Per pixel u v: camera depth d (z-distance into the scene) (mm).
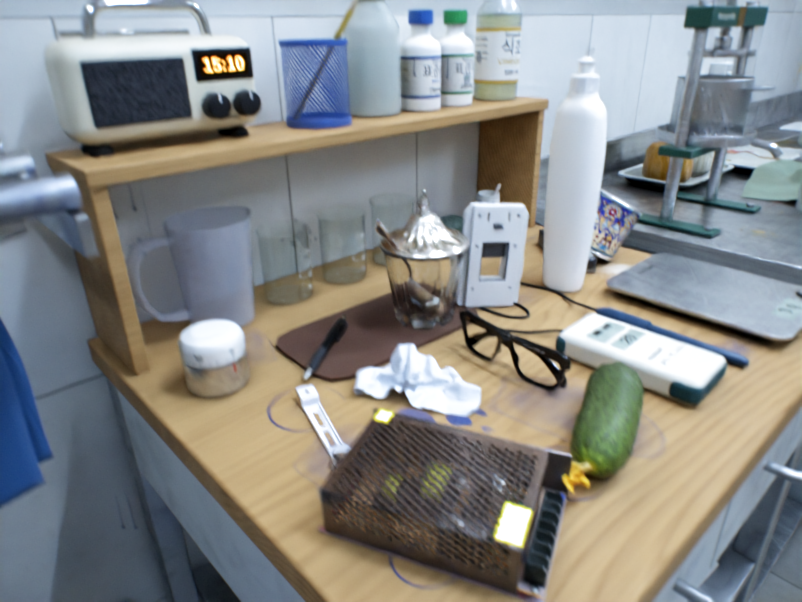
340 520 405
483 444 436
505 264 724
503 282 730
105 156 571
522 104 901
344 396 571
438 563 383
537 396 566
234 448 504
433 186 1017
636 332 619
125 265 568
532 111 924
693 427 519
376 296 782
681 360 568
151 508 764
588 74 676
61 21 579
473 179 1084
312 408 552
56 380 683
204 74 602
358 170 893
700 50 935
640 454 487
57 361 677
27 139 591
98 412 730
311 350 644
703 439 503
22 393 482
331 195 872
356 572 387
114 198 665
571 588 373
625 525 419
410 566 390
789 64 2067
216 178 741
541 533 385
